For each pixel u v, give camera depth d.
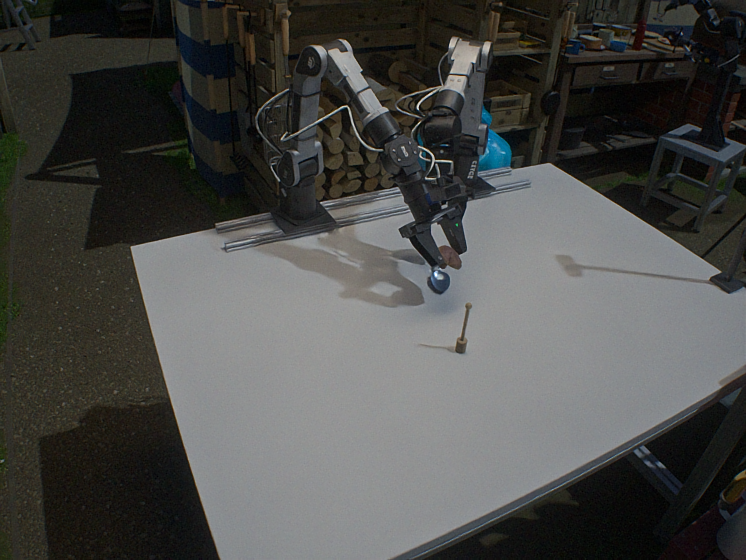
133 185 3.413
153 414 1.974
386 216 1.447
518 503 0.812
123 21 6.679
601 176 3.799
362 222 1.422
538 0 2.938
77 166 3.624
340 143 2.652
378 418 0.917
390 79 2.852
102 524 1.603
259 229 1.380
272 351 1.034
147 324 2.369
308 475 0.821
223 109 2.952
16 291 2.505
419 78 3.038
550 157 3.316
